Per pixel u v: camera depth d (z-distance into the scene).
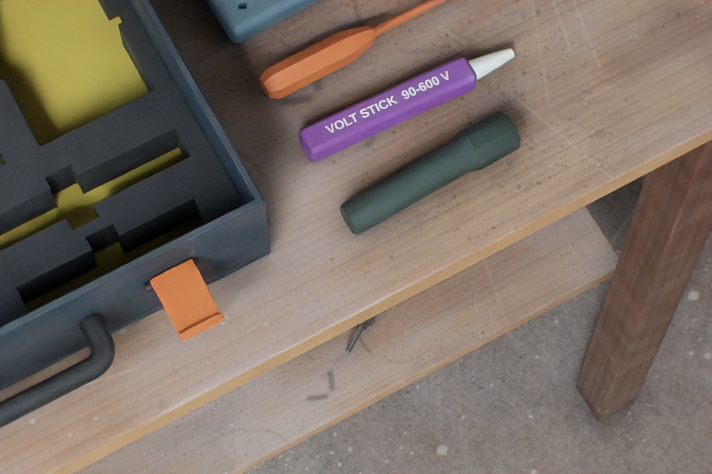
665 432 1.976
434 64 1.218
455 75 1.194
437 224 1.175
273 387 1.785
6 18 1.222
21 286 1.122
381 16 1.231
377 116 1.184
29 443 1.121
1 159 1.183
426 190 1.165
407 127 1.201
